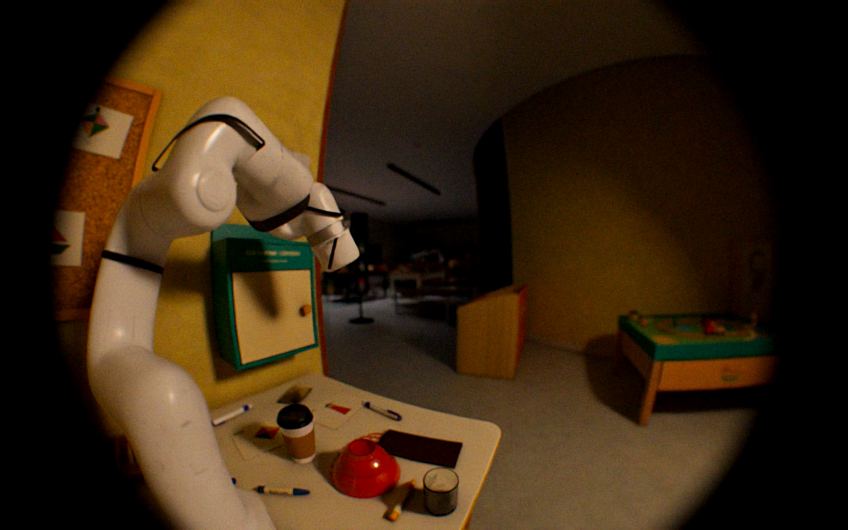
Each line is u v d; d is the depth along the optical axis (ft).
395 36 5.068
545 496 2.065
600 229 6.175
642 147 4.965
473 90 7.619
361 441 1.160
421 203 25.771
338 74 6.457
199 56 1.206
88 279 0.757
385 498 0.919
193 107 1.302
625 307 5.628
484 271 12.200
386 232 37.223
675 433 2.342
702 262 4.139
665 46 3.563
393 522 0.771
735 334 2.345
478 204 12.843
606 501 1.719
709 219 3.962
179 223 0.515
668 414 2.840
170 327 1.279
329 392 2.052
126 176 0.941
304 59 2.211
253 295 1.599
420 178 17.859
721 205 3.722
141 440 0.299
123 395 0.317
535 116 7.609
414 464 1.187
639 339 3.533
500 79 6.857
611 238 5.928
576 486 2.092
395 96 8.017
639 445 2.425
